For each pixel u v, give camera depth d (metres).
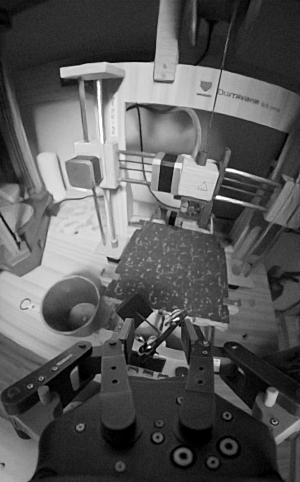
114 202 0.355
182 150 0.497
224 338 0.314
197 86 0.177
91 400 0.051
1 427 0.105
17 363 0.717
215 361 0.086
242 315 0.352
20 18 0.214
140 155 0.222
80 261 0.422
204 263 0.326
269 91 0.156
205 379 0.059
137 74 0.177
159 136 0.480
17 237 0.329
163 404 0.052
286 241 0.642
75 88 0.375
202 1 0.088
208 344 0.093
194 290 0.282
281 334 0.979
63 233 0.486
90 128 0.493
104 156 0.226
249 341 0.309
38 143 0.558
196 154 0.195
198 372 0.064
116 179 0.257
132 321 0.131
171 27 0.122
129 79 0.184
